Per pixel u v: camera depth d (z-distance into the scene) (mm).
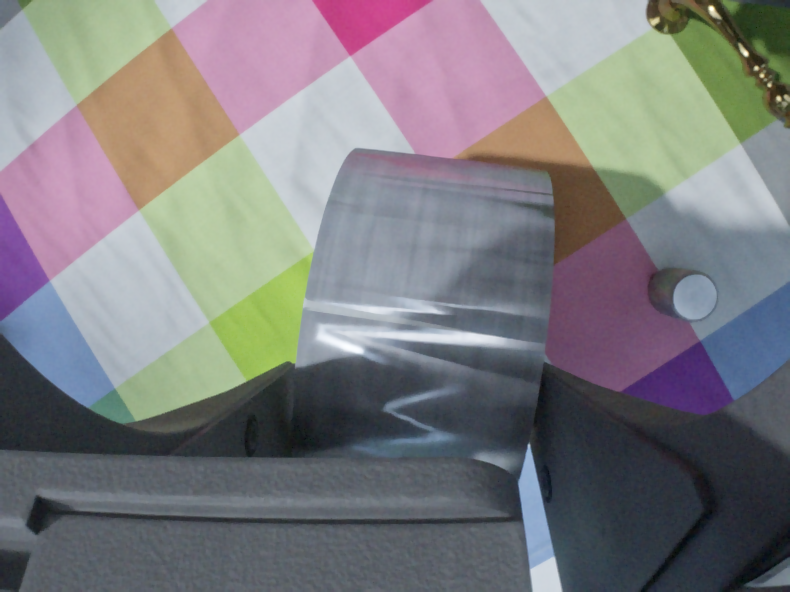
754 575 56
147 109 243
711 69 217
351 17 231
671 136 221
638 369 230
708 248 223
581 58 223
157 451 77
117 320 252
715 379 226
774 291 221
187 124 242
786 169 217
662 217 224
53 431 54
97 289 252
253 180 241
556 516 126
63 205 251
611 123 223
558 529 125
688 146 221
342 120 235
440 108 230
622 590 89
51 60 247
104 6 242
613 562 93
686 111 220
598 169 225
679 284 200
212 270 246
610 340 230
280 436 138
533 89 226
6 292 258
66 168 250
